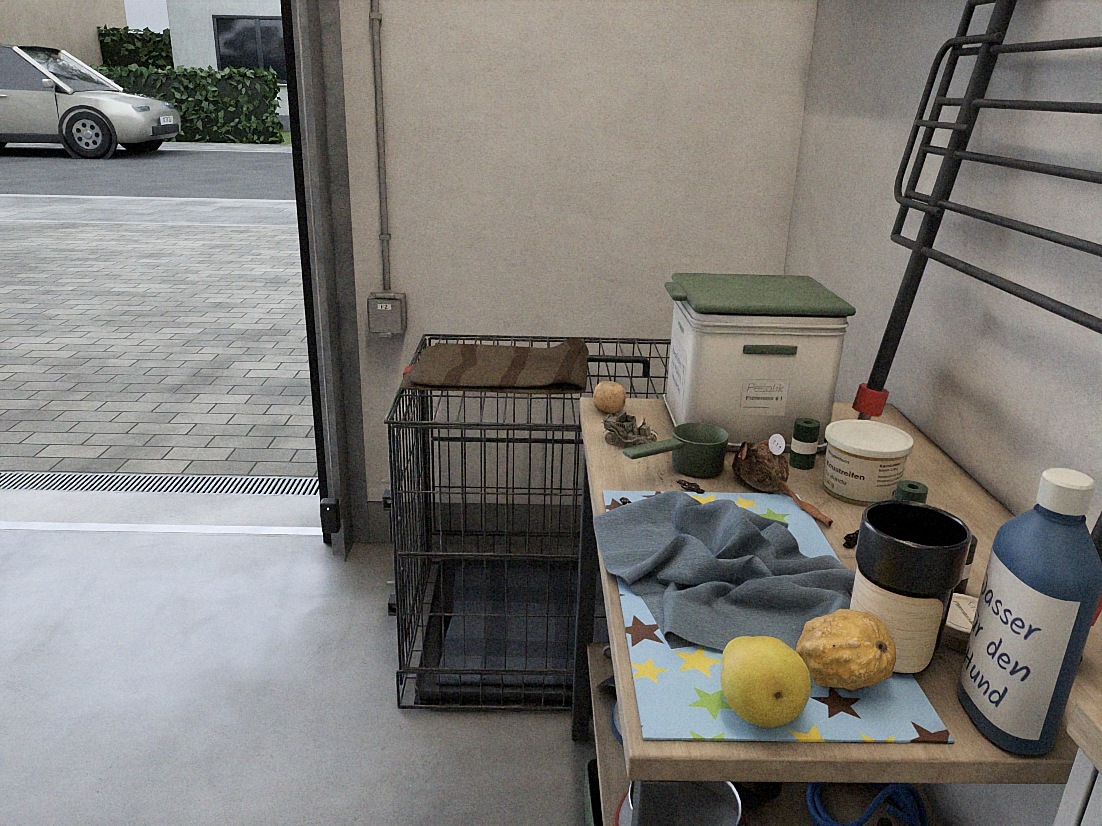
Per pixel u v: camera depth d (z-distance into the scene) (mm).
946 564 660
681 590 814
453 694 1618
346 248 1916
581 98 1807
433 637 1801
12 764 1462
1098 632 779
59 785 1422
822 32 1714
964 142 1029
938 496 1036
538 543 2203
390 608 1587
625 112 1818
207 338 3872
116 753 1493
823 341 1089
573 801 1420
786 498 1014
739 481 1062
